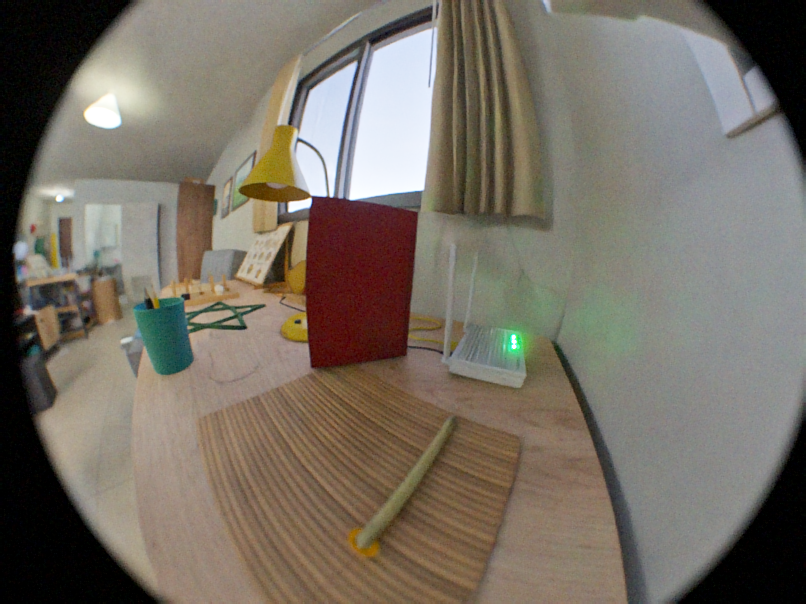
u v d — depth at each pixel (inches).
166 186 72.09
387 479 4.26
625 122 4.79
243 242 47.55
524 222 16.31
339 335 9.94
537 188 13.36
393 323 11.54
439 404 8.07
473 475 4.44
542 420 6.62
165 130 30.18
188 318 11.56
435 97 14.28
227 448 3.63
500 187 14.22
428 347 13.87
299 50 25.92
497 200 14.79
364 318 10.54
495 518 2.97
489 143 15.09
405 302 11.71
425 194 17.50
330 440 5.38
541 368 10.92
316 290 8.95
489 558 1.98
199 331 10.47
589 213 11.13
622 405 4.95
